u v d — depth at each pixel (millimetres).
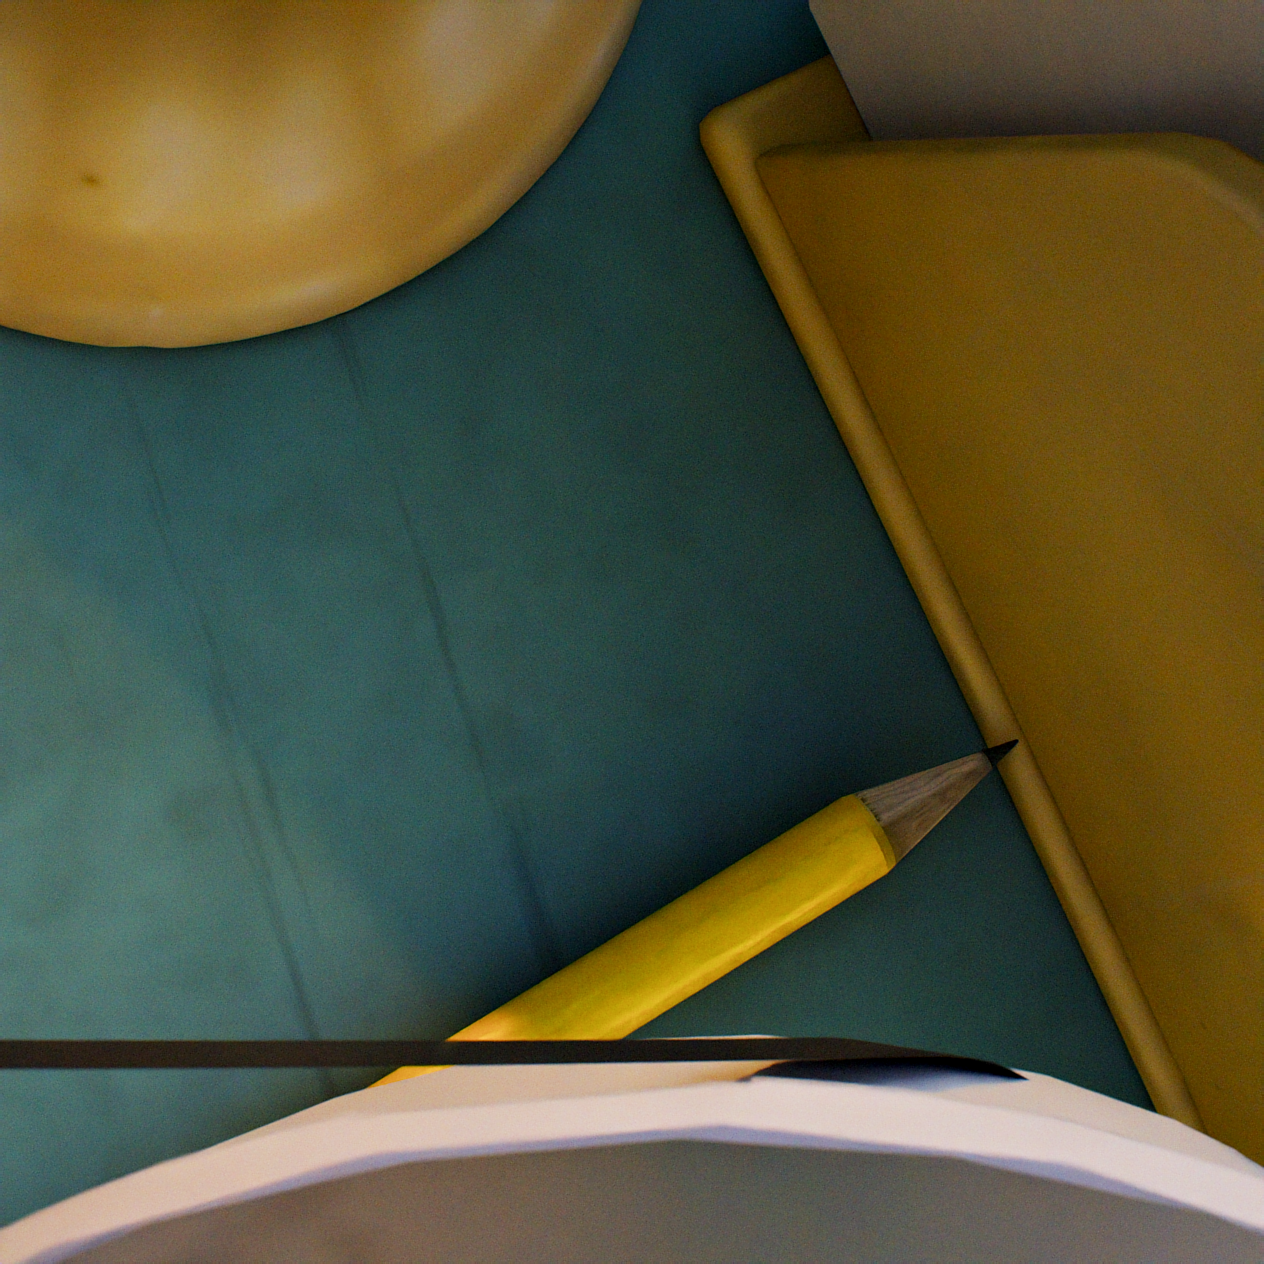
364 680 214
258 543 212
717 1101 66
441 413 215
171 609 211
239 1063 82
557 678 217
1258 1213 66
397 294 215
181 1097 210
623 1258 57
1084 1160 65
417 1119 67
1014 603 207
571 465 218
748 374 221
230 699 212
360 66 192
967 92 196
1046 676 208
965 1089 108
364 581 214
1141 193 156
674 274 220
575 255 218
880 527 223
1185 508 170
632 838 218
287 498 213
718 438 220
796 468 222
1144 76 170
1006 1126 67
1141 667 190
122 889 210
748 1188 61
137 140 191
